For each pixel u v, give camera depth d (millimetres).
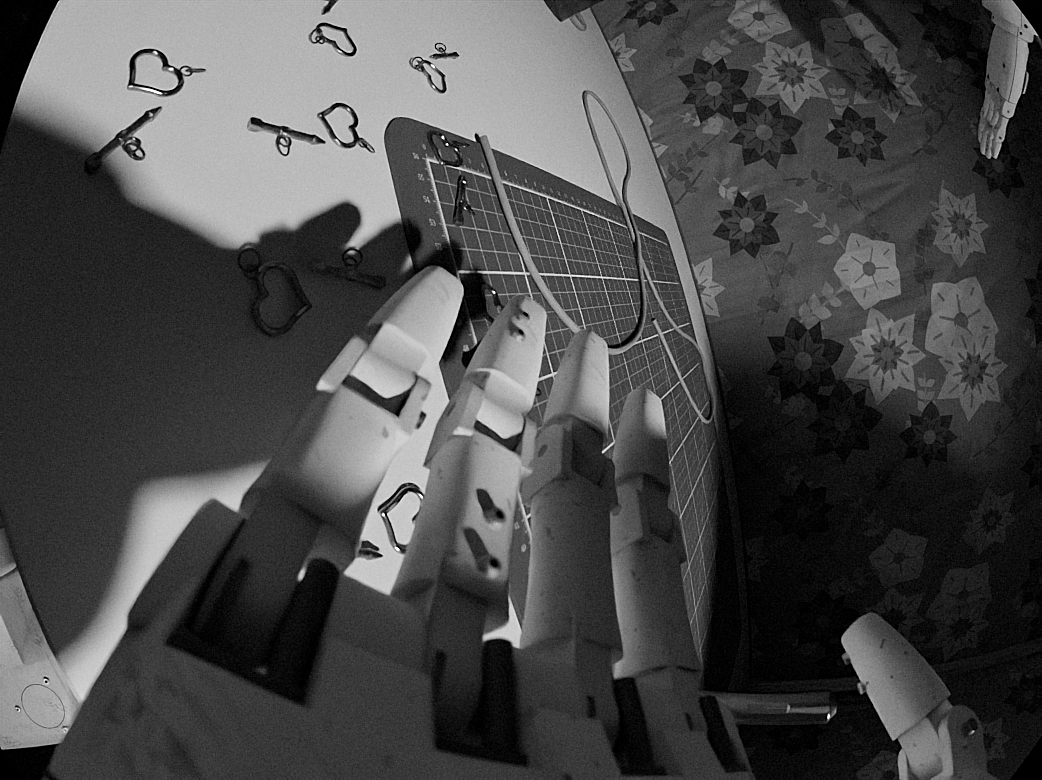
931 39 304
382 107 145
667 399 358
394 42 156
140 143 71
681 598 69
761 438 590
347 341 120
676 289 479
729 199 562
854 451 510
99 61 56
